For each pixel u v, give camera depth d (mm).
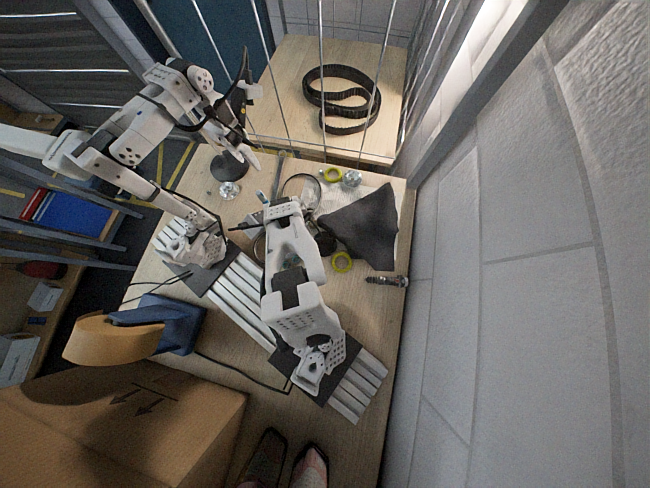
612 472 77
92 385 256
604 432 85
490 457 143
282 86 654
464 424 182
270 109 621
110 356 225
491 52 258
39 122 1633
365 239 422
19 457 139
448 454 189
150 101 176
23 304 1011
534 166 166
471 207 253
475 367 189
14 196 1551
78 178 202
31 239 1005
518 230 173
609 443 82
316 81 659
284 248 191
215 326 387
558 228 136
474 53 309
